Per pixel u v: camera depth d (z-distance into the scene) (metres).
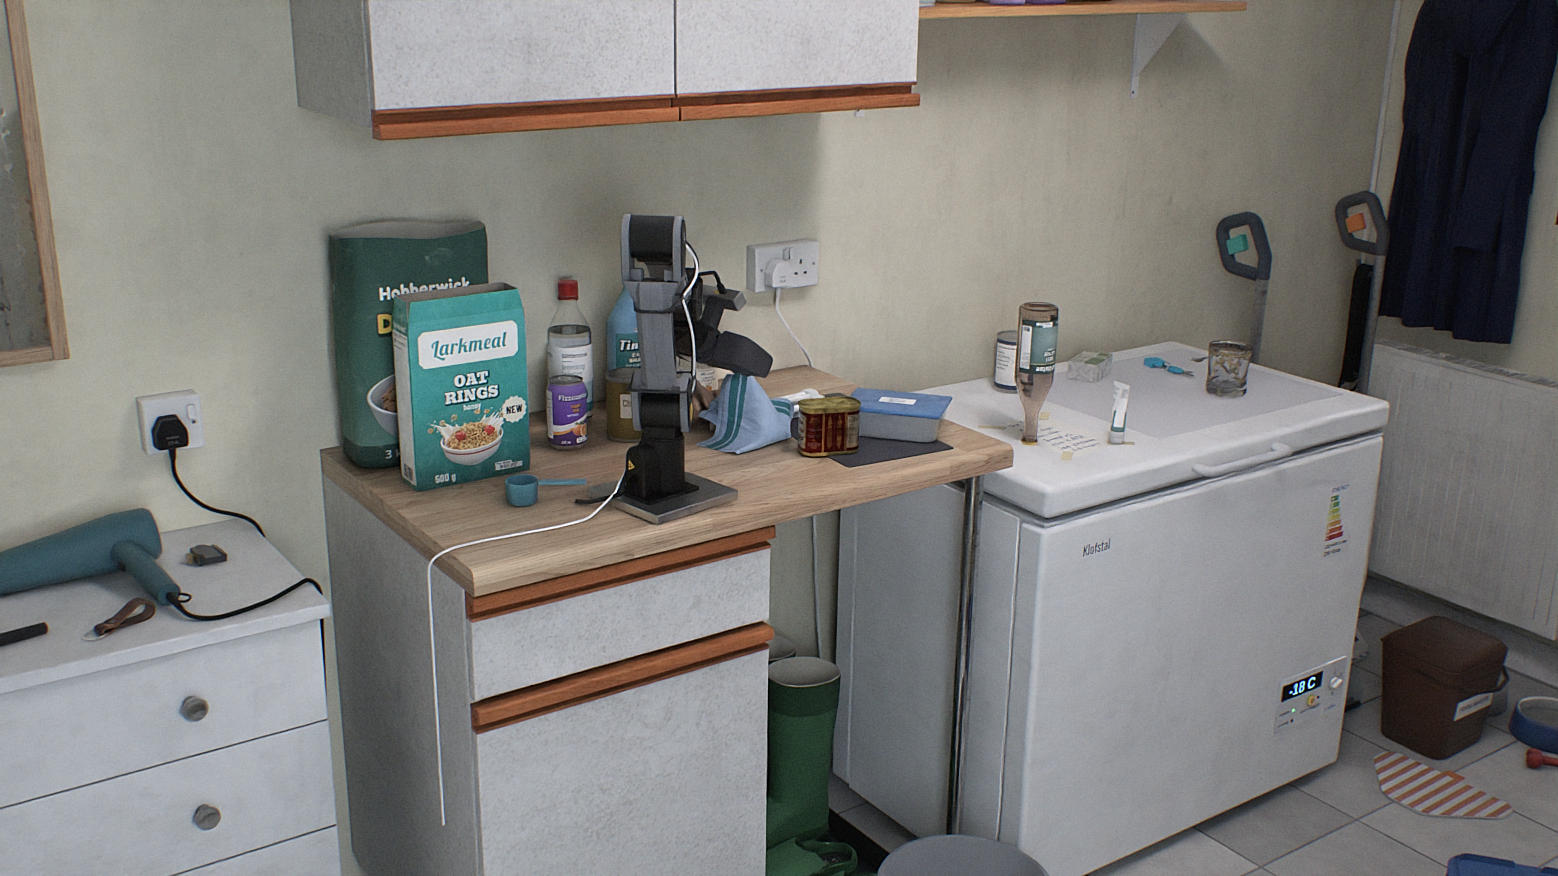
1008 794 2.792
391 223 2.444
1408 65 3.728
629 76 2.310
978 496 2.640
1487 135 3.551
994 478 2.678
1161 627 2.853
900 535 2.928
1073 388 3.135
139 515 2.250
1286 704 3.159
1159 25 3.291
